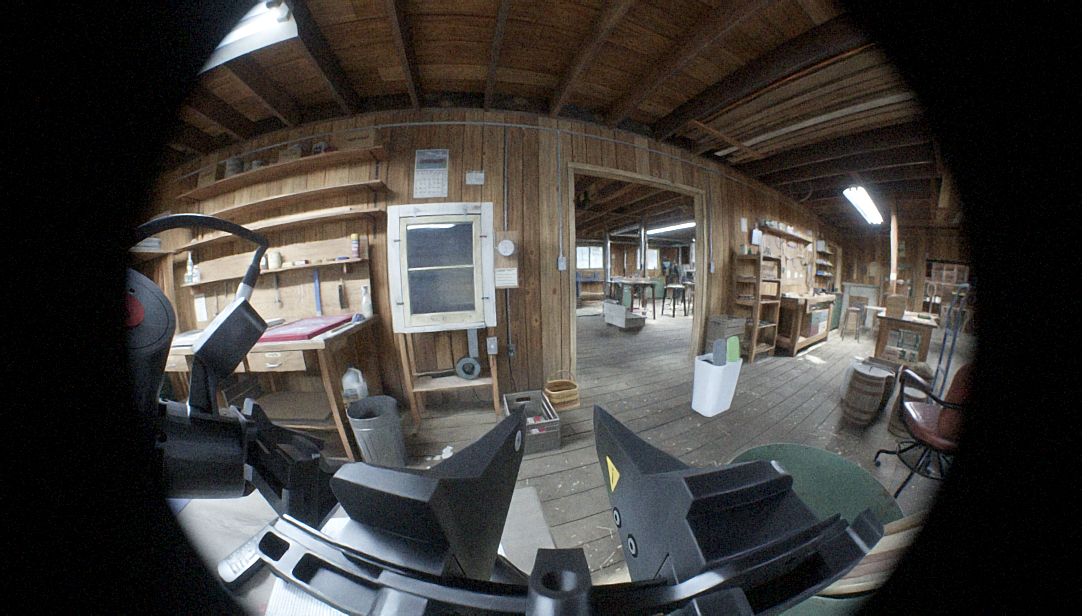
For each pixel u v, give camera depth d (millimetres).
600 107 2109
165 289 846
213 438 64
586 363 3168
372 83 1372
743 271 3067
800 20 575
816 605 146
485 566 59
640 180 2406
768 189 3090
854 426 1153
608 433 89
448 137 1802
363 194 1675
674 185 2494
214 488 55
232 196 1208
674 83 1598
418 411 1771
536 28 1126
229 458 69
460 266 1659
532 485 1242
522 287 2200
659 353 3427
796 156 2103
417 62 1289
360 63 1115
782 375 2295
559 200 2156
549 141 2057
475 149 1889
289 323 1300
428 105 1707
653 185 2527
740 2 608
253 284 108
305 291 1556
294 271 1500
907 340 2570
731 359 1774
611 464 84
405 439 1573
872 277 3877
